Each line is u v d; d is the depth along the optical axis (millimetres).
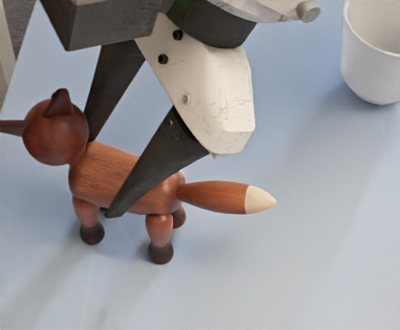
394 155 630
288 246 576
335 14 716
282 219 589
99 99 500
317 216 592
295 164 618
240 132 422
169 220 519
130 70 491
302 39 695
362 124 645
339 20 712
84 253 559
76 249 561
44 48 667
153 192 506
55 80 648
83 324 528
